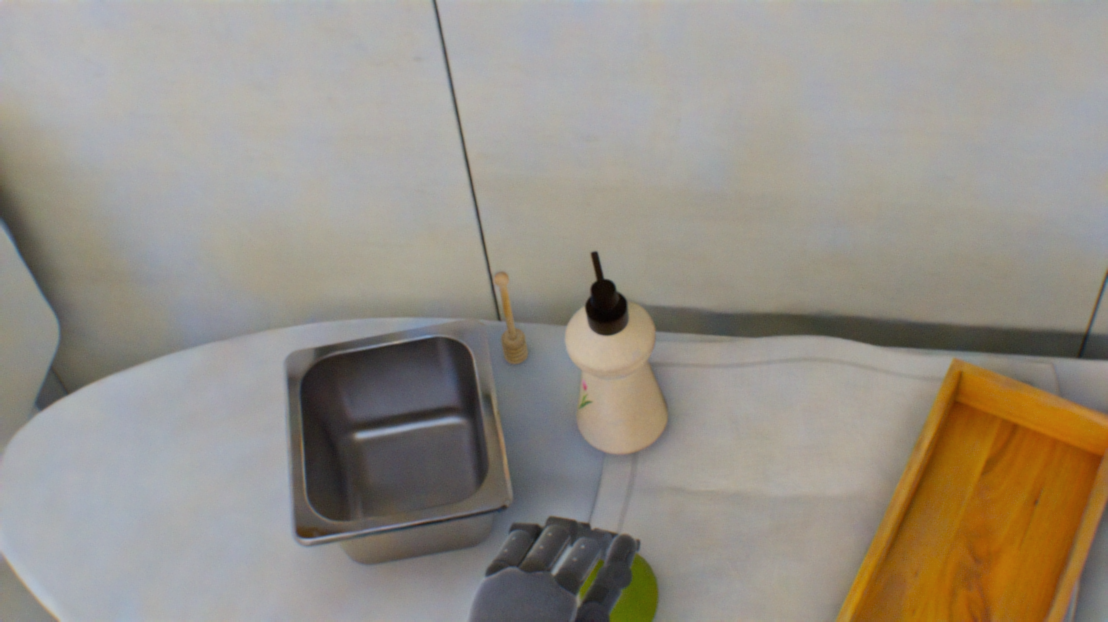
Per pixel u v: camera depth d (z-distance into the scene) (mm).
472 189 1308
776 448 1112
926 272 1296
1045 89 1091
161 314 1551
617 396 1064
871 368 1150
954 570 1018
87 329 1603
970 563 1020
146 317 1561
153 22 1183
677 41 1117
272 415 1177
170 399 1197
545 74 1168
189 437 1170
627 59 1141
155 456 1161
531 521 1093
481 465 1118
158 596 1079
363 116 1242
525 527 921
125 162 1343
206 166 1330
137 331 1588
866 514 1068
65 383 1715
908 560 1027
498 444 1022
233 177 1338
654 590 1000
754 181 1234
